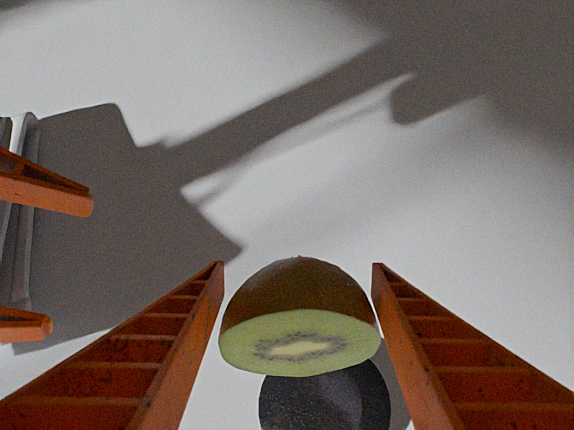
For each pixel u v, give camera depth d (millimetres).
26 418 96
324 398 292
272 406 293
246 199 385
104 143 426
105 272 359
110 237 375
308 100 438
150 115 440
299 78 454
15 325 143
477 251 350
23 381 320
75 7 533
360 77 449
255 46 481
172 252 364
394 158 398
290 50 475
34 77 477
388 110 426
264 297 166
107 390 109
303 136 416
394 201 376
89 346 117
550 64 443
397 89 439
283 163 402
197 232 372
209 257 360
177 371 115
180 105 444
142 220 381
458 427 88
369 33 481
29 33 514
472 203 371
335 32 485
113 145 424
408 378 123
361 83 445
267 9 511
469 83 437
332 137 414
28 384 101
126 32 505
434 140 405
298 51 473
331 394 293
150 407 94
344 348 179
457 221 363
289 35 487
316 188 387
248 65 467
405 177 387
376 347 179
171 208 385
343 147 407
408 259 350
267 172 398
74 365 109
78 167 413
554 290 331
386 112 425
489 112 418
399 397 301
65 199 173
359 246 357
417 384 114
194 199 389
